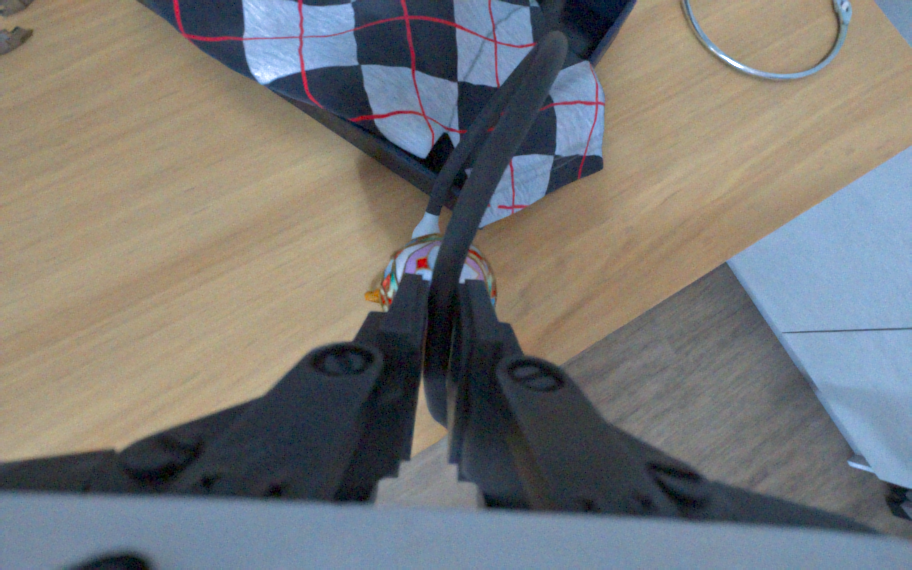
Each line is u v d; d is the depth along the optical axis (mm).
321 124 198
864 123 226
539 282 193
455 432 65
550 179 189
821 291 887
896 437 902
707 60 225
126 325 173
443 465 998
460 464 66
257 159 192
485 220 170
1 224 176
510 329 83
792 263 917
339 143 197
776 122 221
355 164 196
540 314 190
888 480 979
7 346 168
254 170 191
